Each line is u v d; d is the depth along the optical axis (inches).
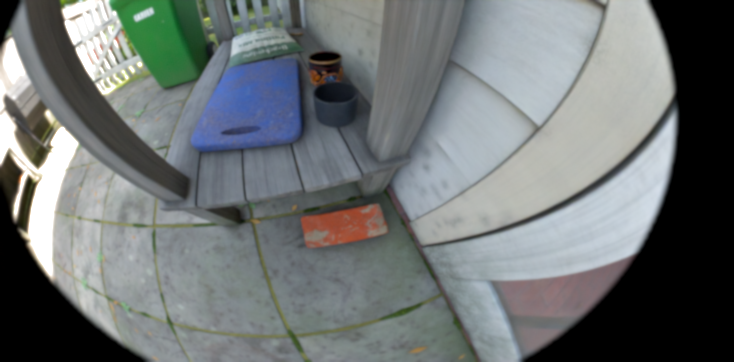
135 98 39.68
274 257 14.58
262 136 13.64
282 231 17.07
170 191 8.89
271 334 6.59
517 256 4.38
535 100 4.59
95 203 13.43
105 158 5.11
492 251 6.17
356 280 12.65
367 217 16.39
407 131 10.83
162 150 25.04
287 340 6.11
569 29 2.38
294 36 35.71
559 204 3.49
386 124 10.26
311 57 18.99
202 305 7.90
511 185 6.00
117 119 5.91
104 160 5.14
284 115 15.40
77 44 23.43
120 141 5.86
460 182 9.89
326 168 12.68
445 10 5.34
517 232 4.92
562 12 2.32
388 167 12.76
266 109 16.06
